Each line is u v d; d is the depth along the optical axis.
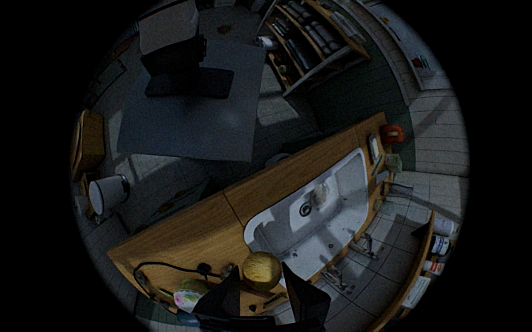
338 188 0.540
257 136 1.110
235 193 0.225
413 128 0.444
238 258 0.232
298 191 0.273
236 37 0.904
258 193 0.242
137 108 0.139
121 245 0.106
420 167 0.466
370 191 0.439
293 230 0.466
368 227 0.476
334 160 0.319
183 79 0.140
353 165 0.426
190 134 0.198
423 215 0.252
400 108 0.485
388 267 0.221
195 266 0.194
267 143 1.151
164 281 0.152
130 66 0.399
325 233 0.477
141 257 0.134
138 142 0.152
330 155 0.312
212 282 0.208
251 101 0.238
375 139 0.390
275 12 0.971
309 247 0.445
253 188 0.238
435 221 0.123
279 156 0.921
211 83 0.193
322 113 1.239
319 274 0.350
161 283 0.146
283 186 0.262
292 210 0.455
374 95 0.638
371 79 0.579
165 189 0.823
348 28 0.280
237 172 1.064
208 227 0.207
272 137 1.165
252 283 0.096
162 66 0.075
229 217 0.223
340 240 0.409
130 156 0.647
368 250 0.303
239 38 0.920
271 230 0.428
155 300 0.110
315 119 1.356
